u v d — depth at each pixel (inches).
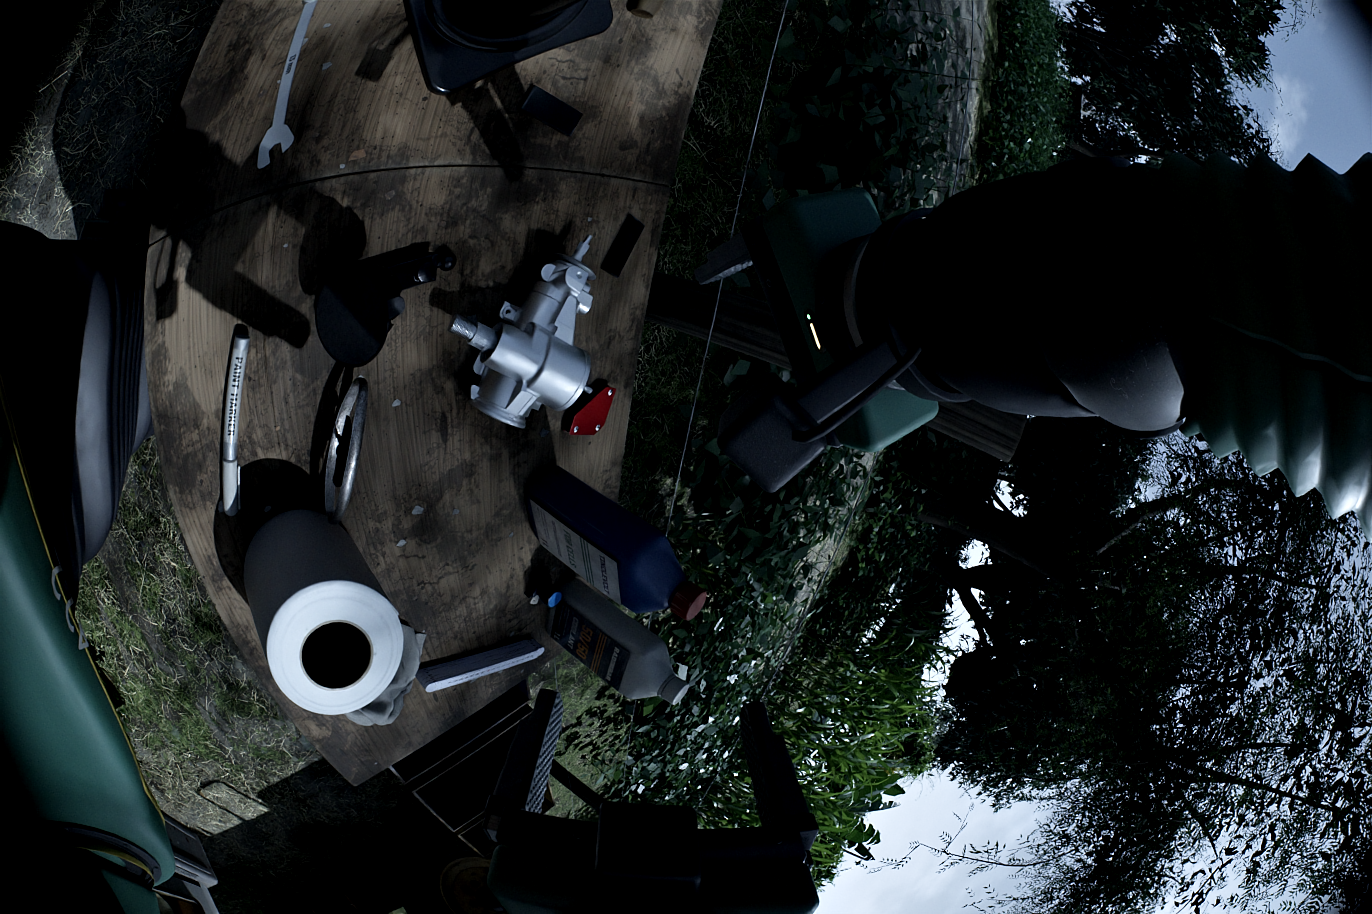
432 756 35.71
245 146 3.80
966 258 4.35
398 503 15.39
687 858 4.02
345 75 5.60
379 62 6.35
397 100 8.04
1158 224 2.01
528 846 4.34
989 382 4.81
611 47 13.15
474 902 50.57
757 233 7.88
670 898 3.74
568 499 20.56
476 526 19.66
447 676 19.48
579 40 11.84
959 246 4.34
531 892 3.43
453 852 59.19
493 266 15.10
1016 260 4.15
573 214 16.98
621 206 18.87
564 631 26.25
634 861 3.86
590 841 4.75
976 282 4.40
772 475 5.58
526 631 25.85
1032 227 3.36
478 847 52.00
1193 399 2.32
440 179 11.35
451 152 11.07
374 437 13.50
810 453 5.45
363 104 7.05
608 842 4.12
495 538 21.03
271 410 9.18
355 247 9.93
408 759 33.85
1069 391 4.27
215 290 5.49
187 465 5.93
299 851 25.42
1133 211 2.18
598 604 26.17
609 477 27.21
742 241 9.27
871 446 7.87
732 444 5.45
